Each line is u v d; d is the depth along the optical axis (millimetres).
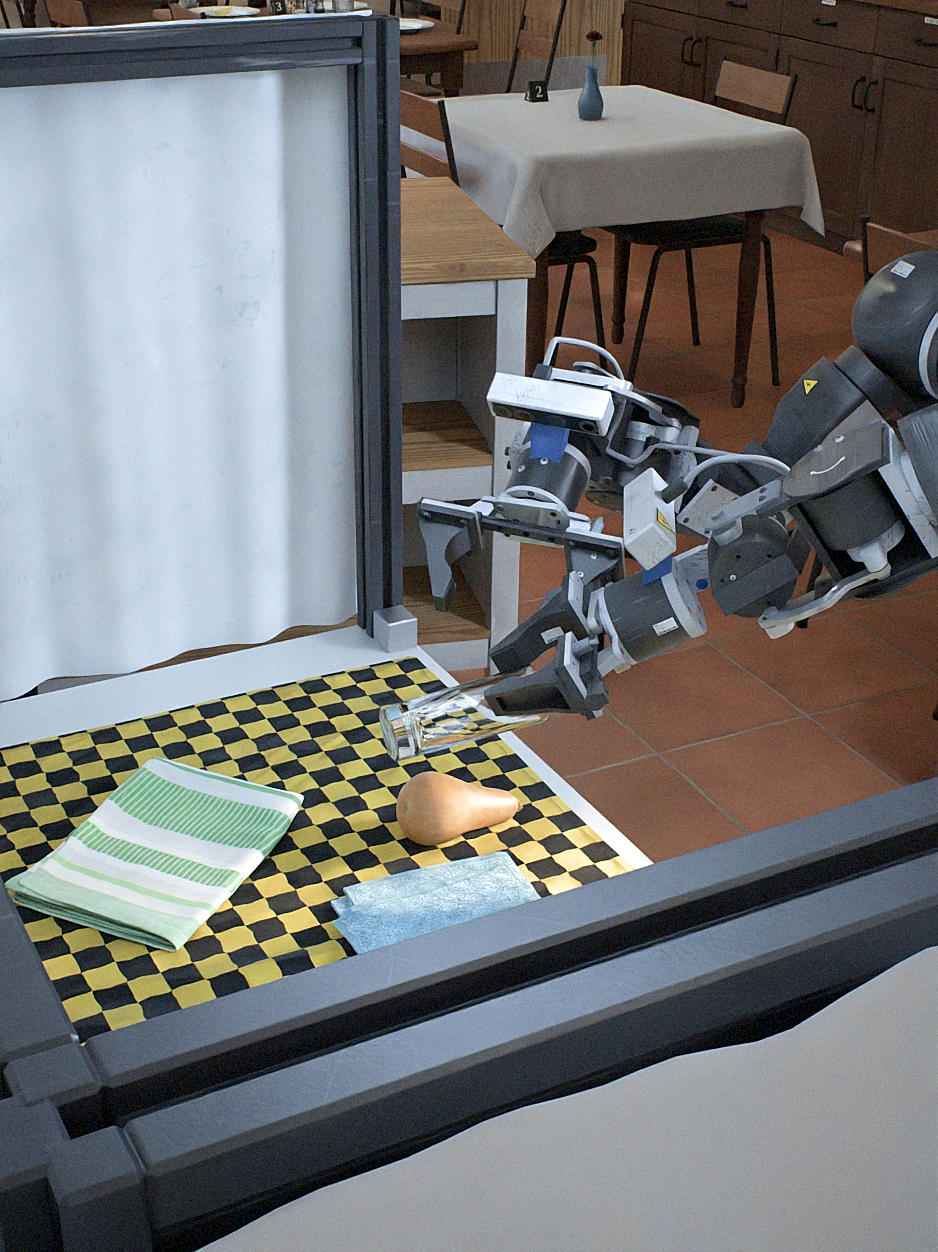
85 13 5882
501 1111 343
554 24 6182
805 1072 337
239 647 2893
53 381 1693
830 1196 365
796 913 362
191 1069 322
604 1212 328
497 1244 320
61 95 1577
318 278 1778
